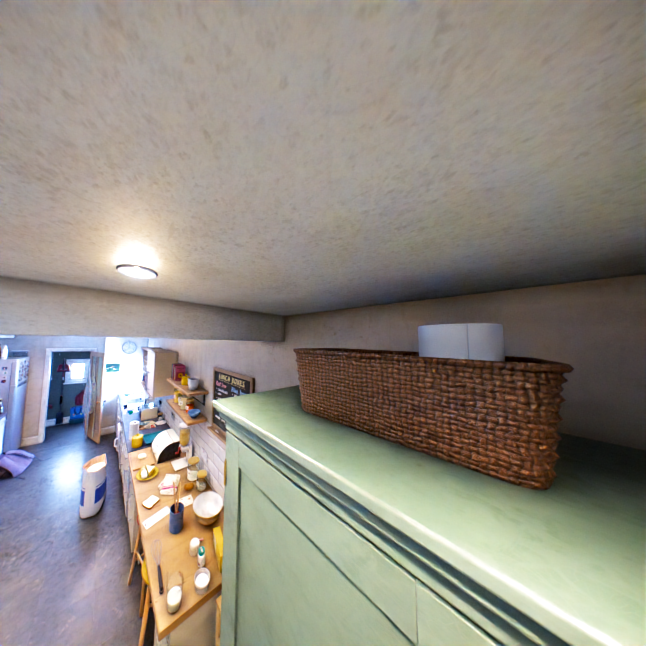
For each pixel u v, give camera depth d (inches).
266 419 18.14
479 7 3.44
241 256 13.94
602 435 16.13
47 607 63.15
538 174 6.72
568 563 6.65
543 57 4.01
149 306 28.72
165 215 9.52
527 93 4.59
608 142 5.62
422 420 13.09
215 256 14.06
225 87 4.63
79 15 3.65
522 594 5.92
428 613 8.37
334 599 11.91
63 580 70.22
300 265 15.29
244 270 16.72
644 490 10.23
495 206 8.30
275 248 12.60
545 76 4.29
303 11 3.53
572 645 5.28
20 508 98.78
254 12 3.56
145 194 8.16
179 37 3.88
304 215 9.23
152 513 59.58
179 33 3.83
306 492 13.82
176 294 26.53
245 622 18.50
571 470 11.75
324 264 14.97
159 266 16.32
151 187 7.77
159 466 81.48
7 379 133.83
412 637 8.74
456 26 3.66
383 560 9.78
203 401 80.21
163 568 45.43
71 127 5.61
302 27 3.72
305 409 20.42
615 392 15.82
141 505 62.32
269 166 6.69
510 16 3.53
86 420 174.38
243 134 5.68
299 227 10.21
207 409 77.55
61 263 16.24
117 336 26.24
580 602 5.63
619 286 15.93
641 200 7.76
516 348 19.77
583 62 4.07
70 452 147.28
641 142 5.60
